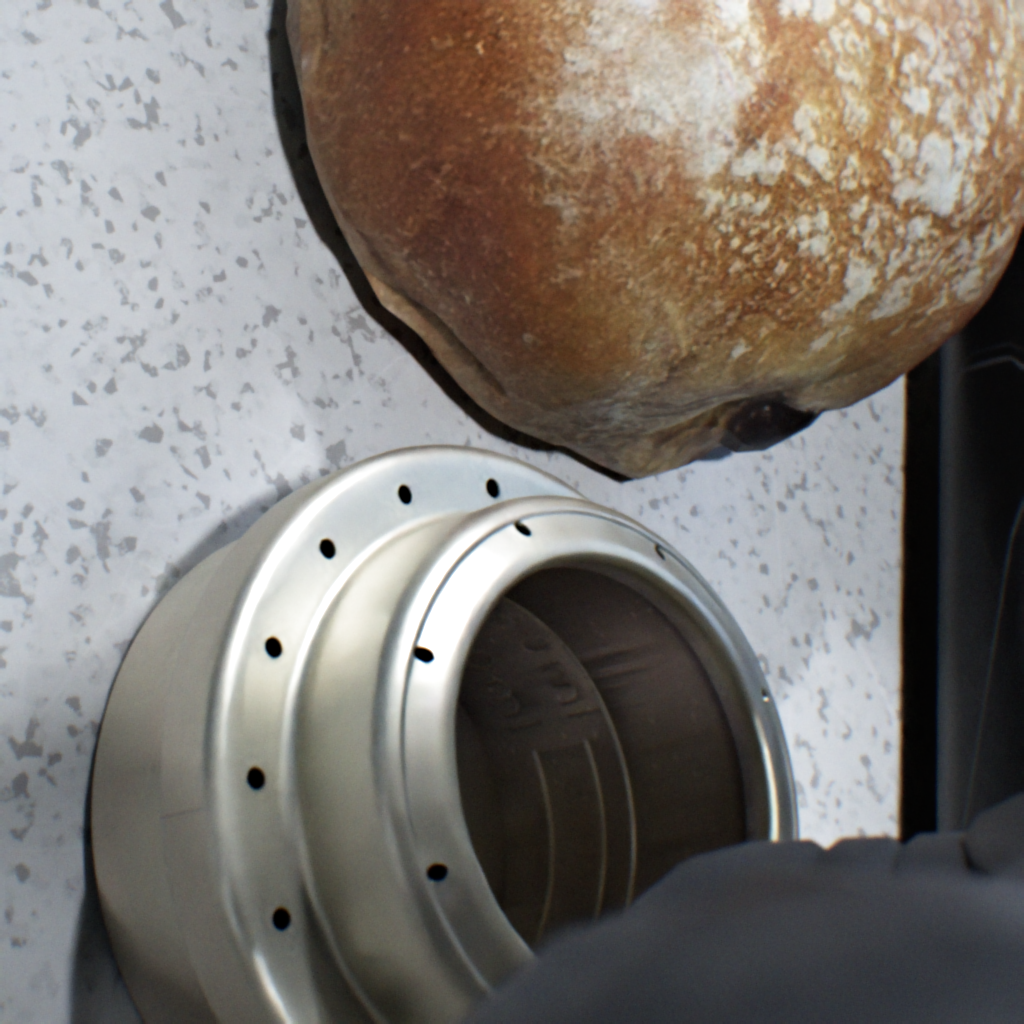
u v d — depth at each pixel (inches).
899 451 11.73
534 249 8.53
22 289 8.38
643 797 8.40
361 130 8.84
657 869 8.23
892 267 8.89
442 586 7.16
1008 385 11.07
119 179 8.86
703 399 9.17
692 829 8.15
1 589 7.89
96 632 8.09
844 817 10.46
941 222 8.97
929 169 8.77
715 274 8.54
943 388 11.56
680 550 10.34
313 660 7.32
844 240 8.67
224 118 9.35
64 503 8.18
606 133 8.30
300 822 7.08
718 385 8.98
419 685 6.94
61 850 7.70
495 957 6.76
